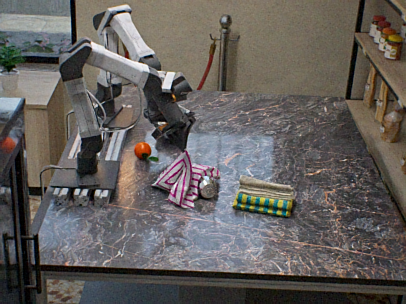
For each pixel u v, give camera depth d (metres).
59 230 2.082
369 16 3.806
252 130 2.800
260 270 1.950
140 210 2.206
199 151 2.605
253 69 3.924
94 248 2.007
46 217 2.143
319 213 2.243
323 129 2.843
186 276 1.943
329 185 2.416
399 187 2.931
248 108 3.005
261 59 3.899
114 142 2.546
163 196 2.292
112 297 2.650
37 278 1.800
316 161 2.578
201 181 2.271
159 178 2.312
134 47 2.458
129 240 2.052
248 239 2.087
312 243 2.085
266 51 3.879
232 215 2.206
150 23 3.798
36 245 1.757
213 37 3.839
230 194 2.326
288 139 2.740
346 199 2.334
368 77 3.671
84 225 2.113
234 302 2.610
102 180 2.273
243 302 2.609
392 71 3.112
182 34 3.828
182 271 1.935
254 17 3.795
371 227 2.183
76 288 3.059
